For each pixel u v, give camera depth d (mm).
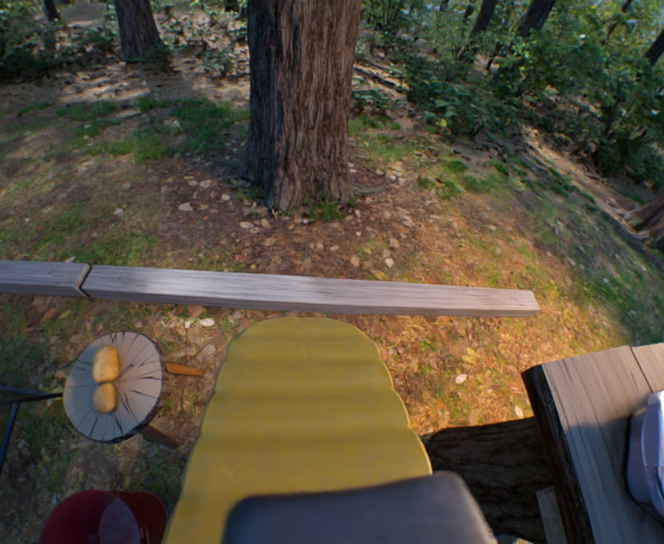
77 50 3060
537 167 2907
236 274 1109
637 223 2583
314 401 110
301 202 1544
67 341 858
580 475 233
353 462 83
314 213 1510
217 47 3593
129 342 610
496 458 526
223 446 82
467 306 1229
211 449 80
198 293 1022
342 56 971
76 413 480
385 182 1883
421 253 1507
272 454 82
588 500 216
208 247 1270
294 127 1186
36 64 2575
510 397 1074
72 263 962
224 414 95
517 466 454
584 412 282
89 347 575
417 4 5045
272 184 1409
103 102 2096
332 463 82
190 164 1656
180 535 53
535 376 320
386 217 1638
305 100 1084
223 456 78
